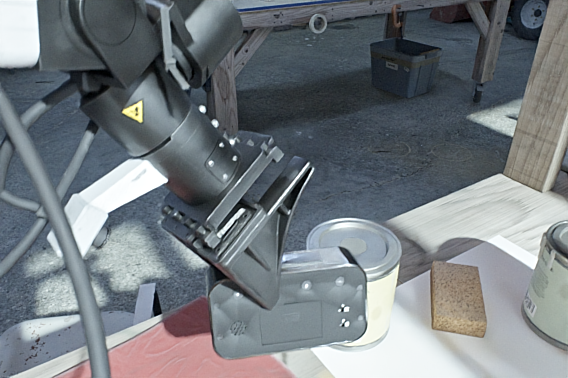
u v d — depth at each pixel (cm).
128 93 28.7
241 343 39.1
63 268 224.1
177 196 34.9
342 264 39.0
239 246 32.3
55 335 133.8
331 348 58.4
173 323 62.0
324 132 355.9
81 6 22.7
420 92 422.9
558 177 94.9
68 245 18.9
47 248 237.2
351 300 39.8
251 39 284.3
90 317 18.3
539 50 82.4
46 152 329.1
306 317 39.5
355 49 557.3
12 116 20.5
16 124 20.4
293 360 57.2
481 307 60.3
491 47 380.4
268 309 37.9
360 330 40.6
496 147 332.9
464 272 66.0
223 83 284.5
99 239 31.6
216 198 33.7
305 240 242.0
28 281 216.5
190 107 32.1
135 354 57.7
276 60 519.6
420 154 324.1
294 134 353.0
